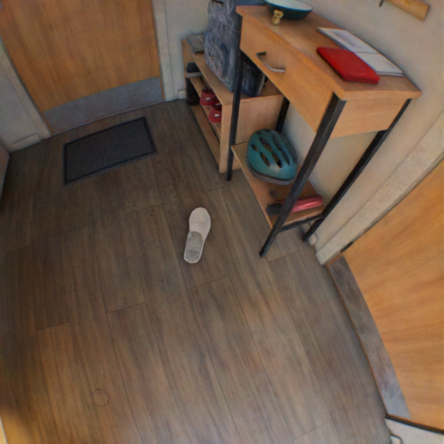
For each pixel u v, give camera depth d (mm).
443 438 421
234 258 1100
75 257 1068
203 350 911
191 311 985
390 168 585
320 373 866
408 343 627
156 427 751
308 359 896
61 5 811
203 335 940
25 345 849
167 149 1393
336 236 917
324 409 790
